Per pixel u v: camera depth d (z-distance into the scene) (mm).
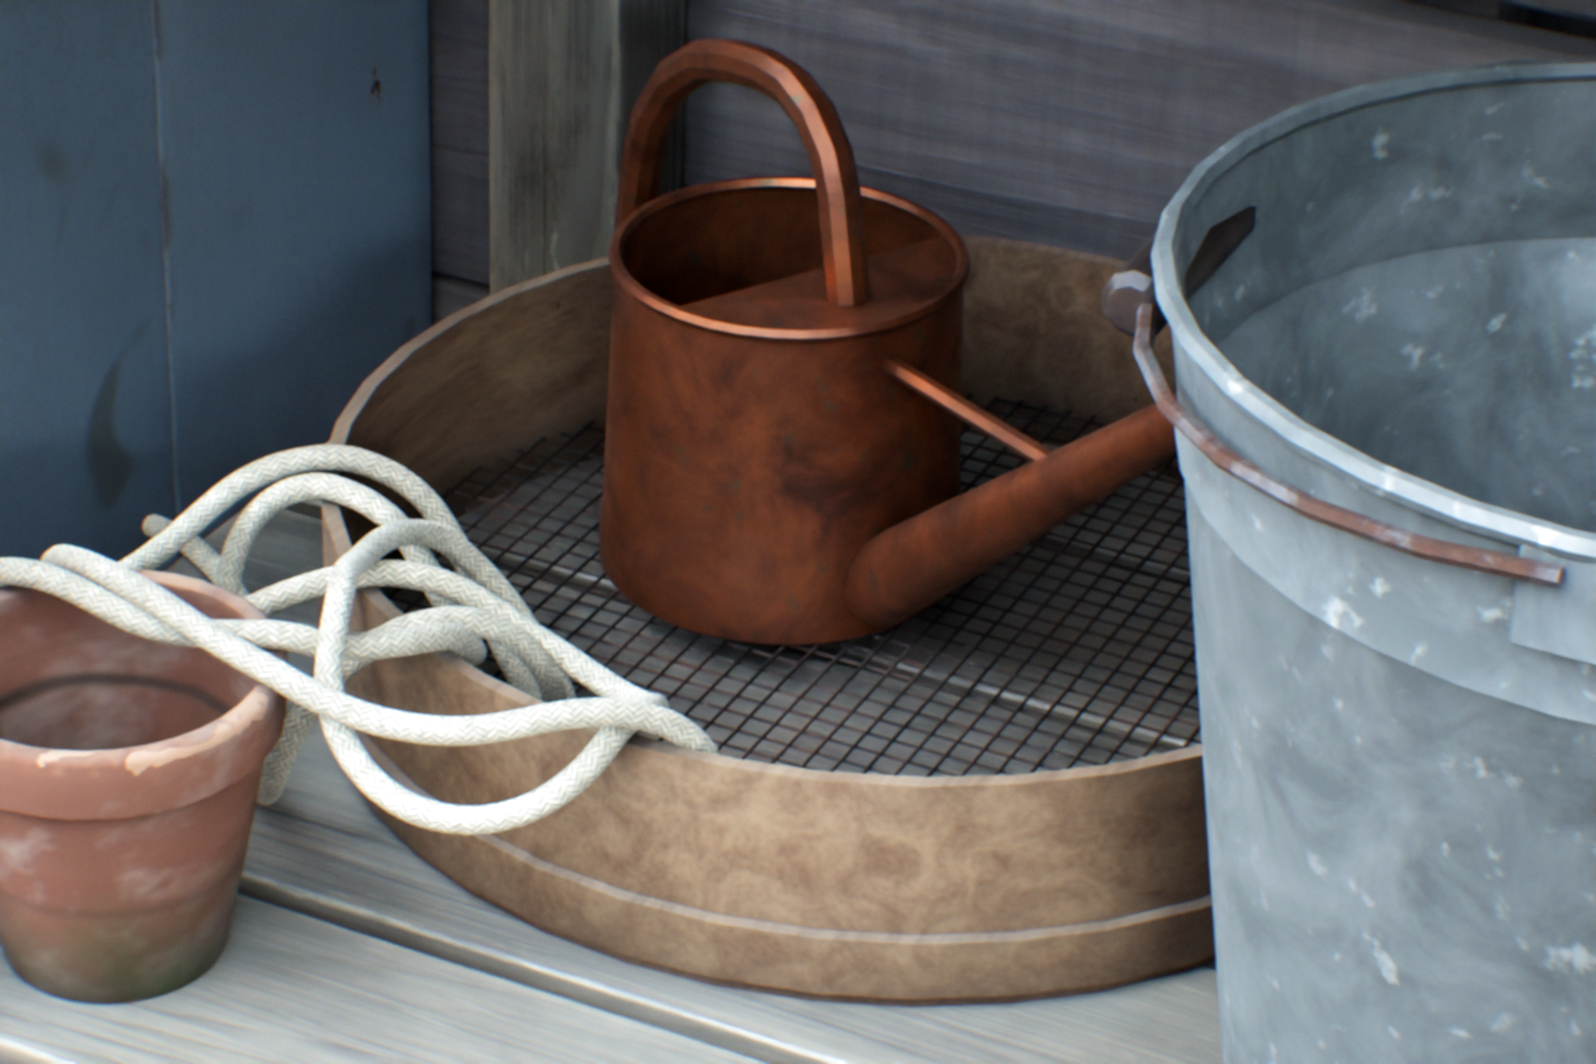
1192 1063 1167
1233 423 974
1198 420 999
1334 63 1441
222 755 1130
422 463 1394
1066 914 1178
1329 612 965
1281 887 1034
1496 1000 992
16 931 1166
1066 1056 1168
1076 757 1275
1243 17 1449
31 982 1178
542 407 1439
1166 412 990
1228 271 1086
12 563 1181
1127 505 1448
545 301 1420
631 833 1178
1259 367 1111
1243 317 1100
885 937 1173
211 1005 1176
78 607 1198
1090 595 1392
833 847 1160
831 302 1299
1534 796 951
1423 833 978
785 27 1534
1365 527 929
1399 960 1005
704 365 1289
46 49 1365
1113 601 1389
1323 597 966
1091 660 1326
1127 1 1466
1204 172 1063
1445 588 933
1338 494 944
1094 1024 1181
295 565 1394
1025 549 1418
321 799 1270
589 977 1193
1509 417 1169
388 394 1357
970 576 1281
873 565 1306
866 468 1305
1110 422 1471
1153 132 1484
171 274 1470
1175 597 1362
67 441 1435
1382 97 1115
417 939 1213
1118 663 1326
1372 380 1146
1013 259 1455
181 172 1460
